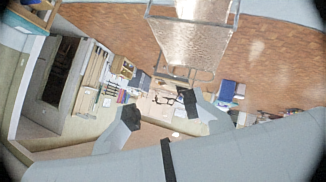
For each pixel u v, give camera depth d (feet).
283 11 4.647
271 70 9.605
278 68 8.985
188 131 42.012
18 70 7.634
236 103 15.344
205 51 4.060
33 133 10.537
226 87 14.541
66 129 12.497
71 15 9.481
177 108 43.857
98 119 16.615
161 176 0.220
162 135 31.497
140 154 0.257
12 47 7.240
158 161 0.238
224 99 14.365
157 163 0.236
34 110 13.313
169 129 43.321
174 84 10.083
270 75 10.469
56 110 12.579
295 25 5.033
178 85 10.049
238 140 0.223
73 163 0.281
